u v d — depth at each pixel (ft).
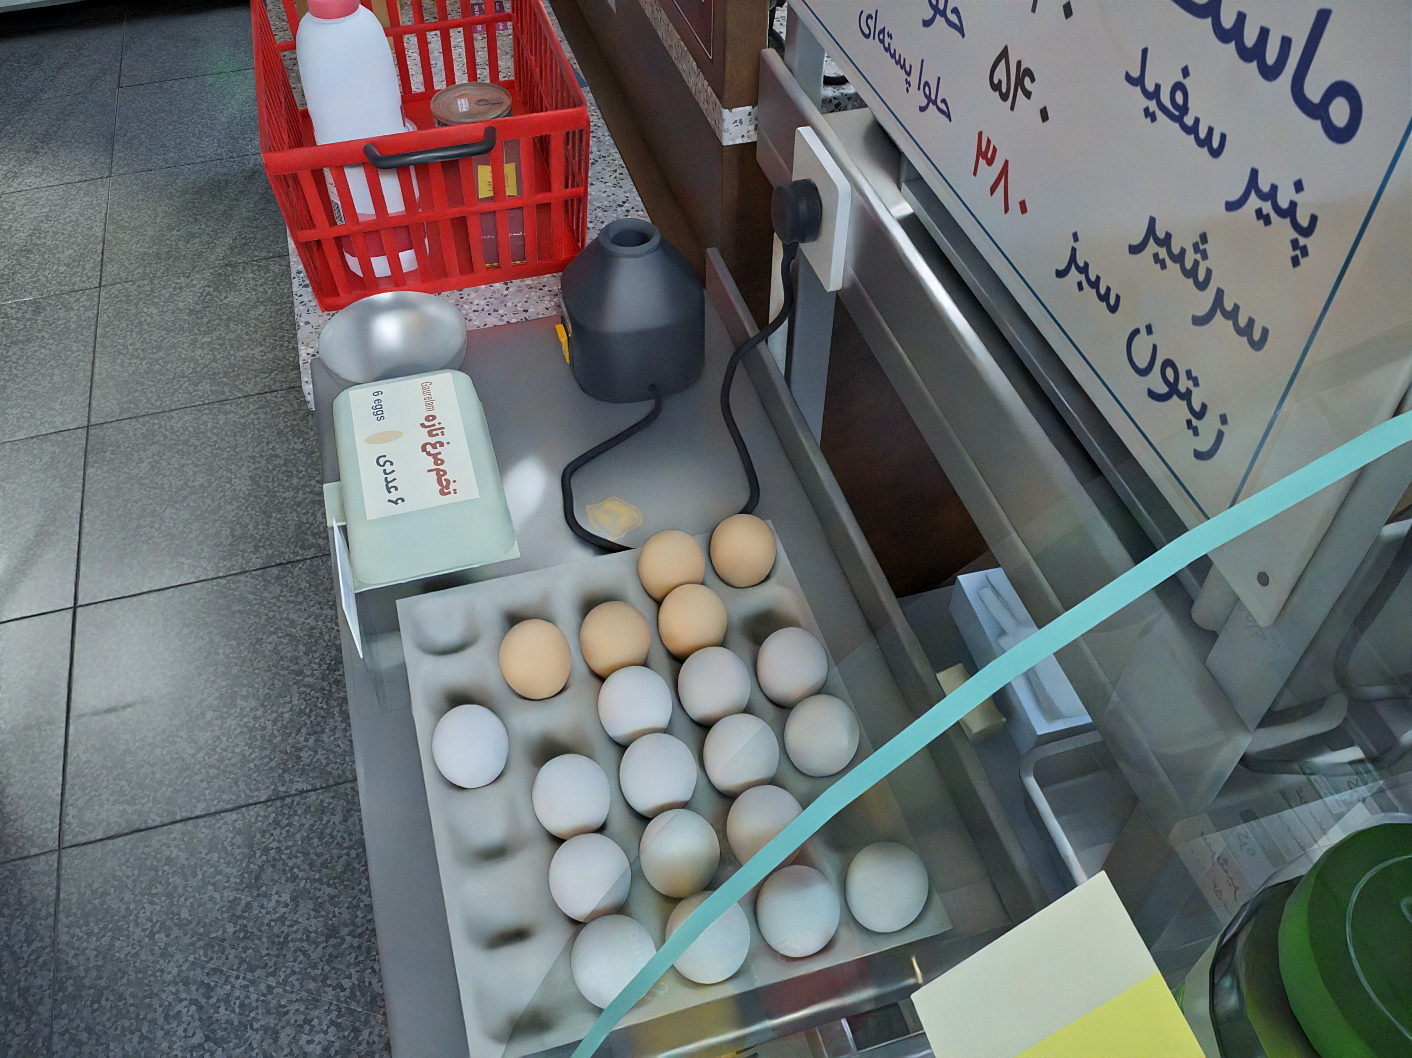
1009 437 2.060
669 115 3.833
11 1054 4.291
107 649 5.525
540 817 2.093
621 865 1.991
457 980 2.030
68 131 8.634
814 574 2.646
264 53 3.684
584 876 1.955
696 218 3.773
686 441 2.923
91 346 6.994
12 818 4.935
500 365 3.104
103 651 5.517
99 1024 4.376
